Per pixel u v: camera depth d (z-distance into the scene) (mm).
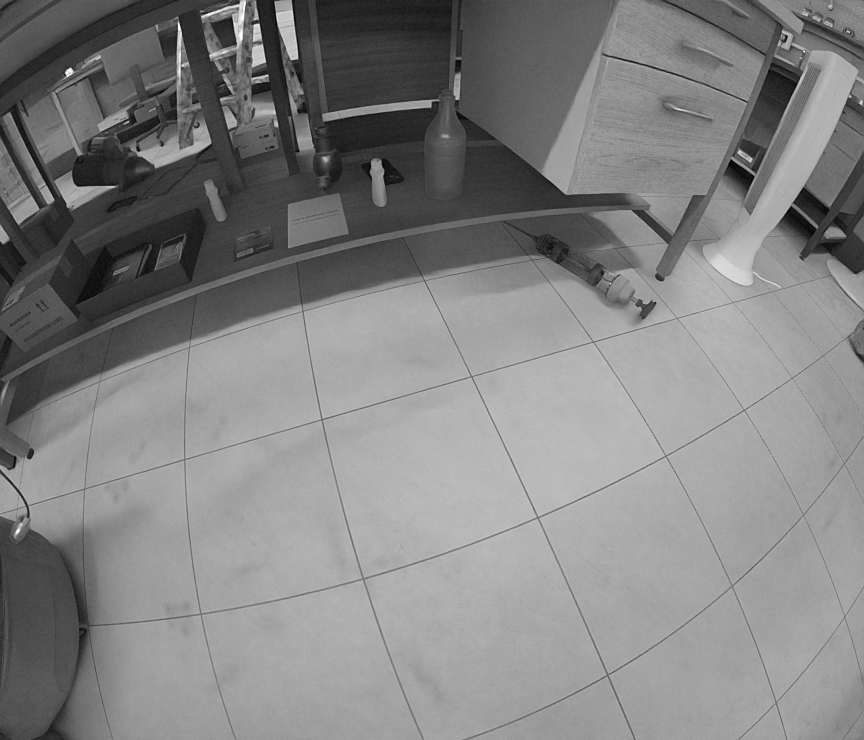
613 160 534
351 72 791
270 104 1949
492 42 582
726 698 381
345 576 519
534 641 472
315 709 398
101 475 563
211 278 649
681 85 413
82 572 448
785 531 544
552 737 382
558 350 773
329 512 574
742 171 1682
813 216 1157
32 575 289
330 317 803
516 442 655
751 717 347
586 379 735
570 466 632
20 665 186
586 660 451
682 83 410
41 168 767
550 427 673
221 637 441
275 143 962
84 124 1618
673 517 577
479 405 694
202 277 652
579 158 527
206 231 748
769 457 640
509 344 776
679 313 864
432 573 529
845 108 620
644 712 392
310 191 833
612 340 797
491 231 1003
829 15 528
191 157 1022
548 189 867
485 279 885
